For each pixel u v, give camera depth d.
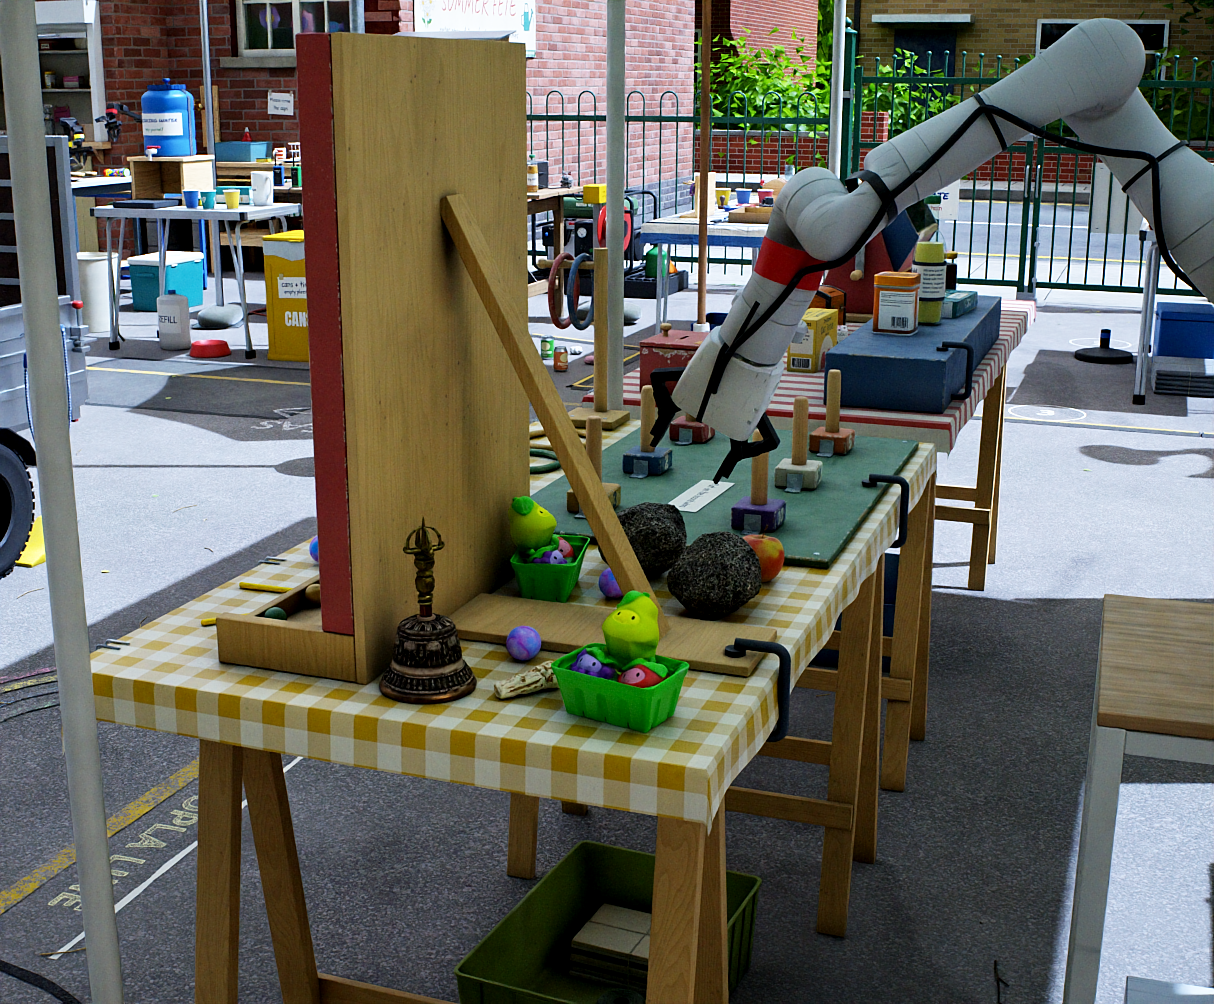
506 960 2.241
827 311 3.254
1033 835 2.798
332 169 1.400
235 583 1.839
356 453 1.467
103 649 1.625
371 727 1.452
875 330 3.027
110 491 5.140
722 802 1.614
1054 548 4.525
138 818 2.859
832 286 3.717
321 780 3.020
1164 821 2.847
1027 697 3.428
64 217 4.598
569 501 2.090
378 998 1.934
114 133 9.381
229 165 10.698
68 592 1.414
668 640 1.619
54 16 10.643
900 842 2.774
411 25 10.766
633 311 8.580
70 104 11.671
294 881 1.877
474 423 1.711
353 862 2.702
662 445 2.481
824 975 2.359
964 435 5.969
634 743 1.398
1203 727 1.475
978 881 2.637
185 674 1.557
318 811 2.891
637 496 2.178
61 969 2.366
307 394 6.724
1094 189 9.267
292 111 11.063
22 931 2.472
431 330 1.589
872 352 2.823
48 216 1.332
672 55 16.250
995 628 3.862
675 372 1.743
